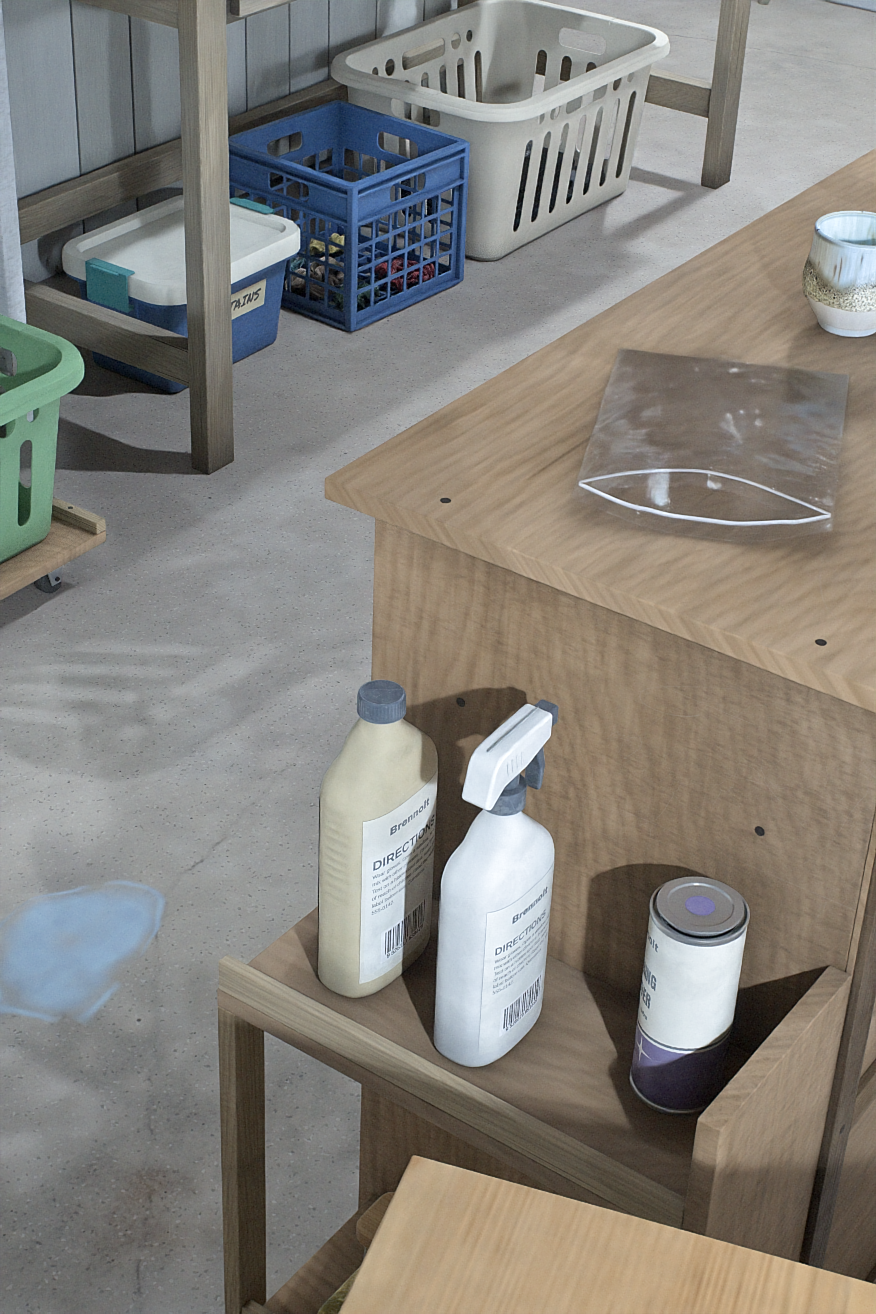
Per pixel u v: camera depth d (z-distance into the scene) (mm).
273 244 3673
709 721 1564
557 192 4284
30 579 2994
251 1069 1783
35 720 2843
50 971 2430
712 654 1536
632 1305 1080
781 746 1535
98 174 3958
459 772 1745
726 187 4594
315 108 4081
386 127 4062
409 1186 1140
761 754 1549
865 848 1530
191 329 3308
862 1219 1897
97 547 3226
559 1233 1117
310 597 3129
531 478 1672
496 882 1567
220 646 3010
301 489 3402
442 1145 1975
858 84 5209
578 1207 1132
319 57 4482
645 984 1590
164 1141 2220
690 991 1559
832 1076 1643
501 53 4600
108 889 2556
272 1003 1691
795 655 1472
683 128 4899
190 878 2579
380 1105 2005
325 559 3222
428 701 1730
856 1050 1643
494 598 1638
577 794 1676
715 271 2032
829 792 1527
